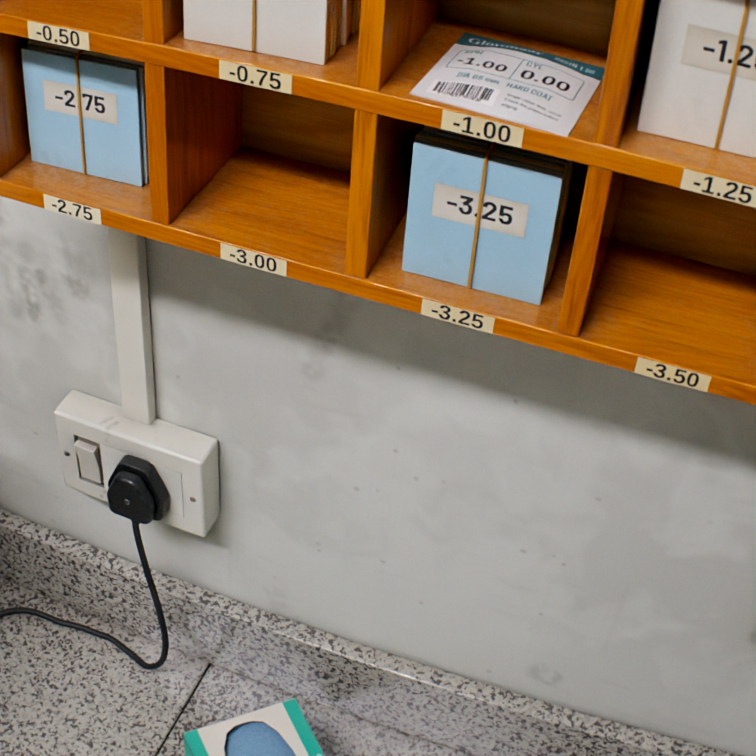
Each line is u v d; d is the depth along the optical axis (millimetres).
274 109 718
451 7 636
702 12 503
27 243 881
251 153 734
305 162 728
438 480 842
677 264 652
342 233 667
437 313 623
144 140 685
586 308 601
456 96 563
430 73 583
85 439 934
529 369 756
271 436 886
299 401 854
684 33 512
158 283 847
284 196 696
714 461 735
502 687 946
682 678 857
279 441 885
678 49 517
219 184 704
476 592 892
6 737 976
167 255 829
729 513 753
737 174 518
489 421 793
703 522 766
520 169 579
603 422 755
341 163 720
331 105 700
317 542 933
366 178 597
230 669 1050
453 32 627
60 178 705
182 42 606
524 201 587
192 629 1036
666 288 633
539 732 926
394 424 829
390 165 624
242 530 962
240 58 593
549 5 612
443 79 576
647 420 740
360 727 1005
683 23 509
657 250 663
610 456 767
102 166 702
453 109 556
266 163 725
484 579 880
